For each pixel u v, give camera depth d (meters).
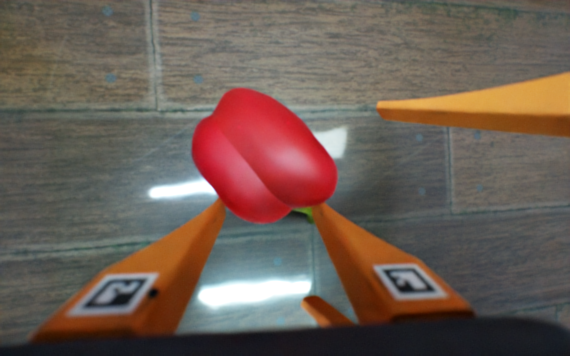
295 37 0.192
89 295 0.060
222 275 0.182
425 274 0.070
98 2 0.169
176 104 0.177
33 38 0.162
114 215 0.170
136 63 0.173
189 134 0.178
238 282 0.184
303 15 0.193
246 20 0.186
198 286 0.179
